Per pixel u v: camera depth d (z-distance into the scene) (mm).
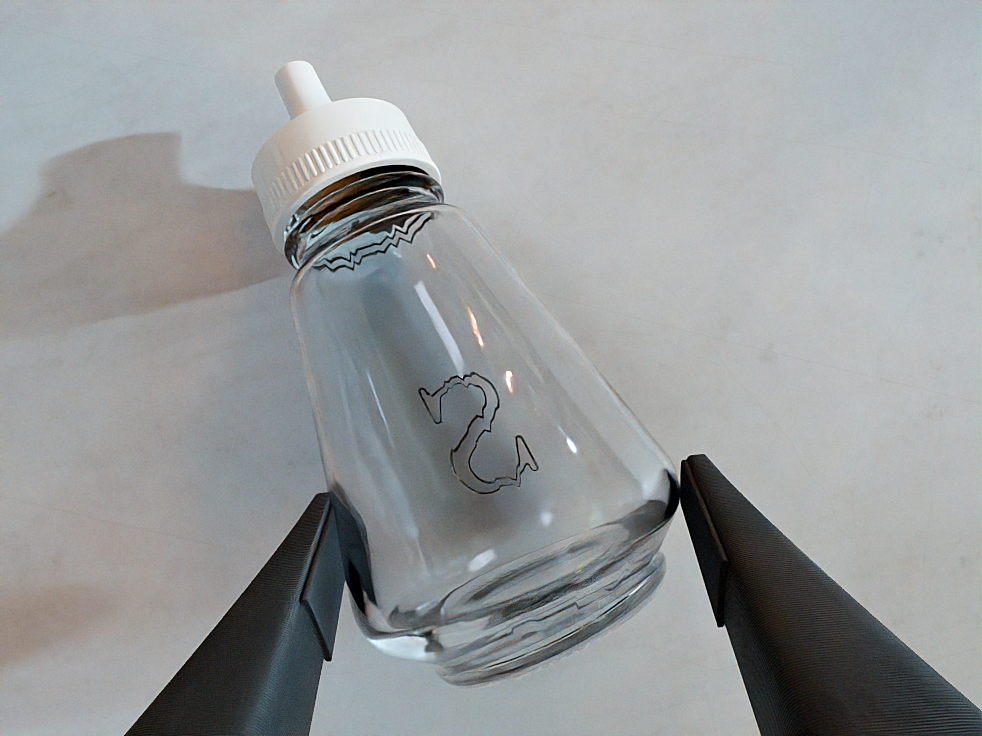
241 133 182
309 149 142
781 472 177
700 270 178
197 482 183
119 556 184
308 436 182
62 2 184
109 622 184
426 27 180
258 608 113
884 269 176
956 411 175
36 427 184
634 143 178
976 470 175
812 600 100
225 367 182
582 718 179
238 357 182
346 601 181
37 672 185
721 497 122
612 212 178
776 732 93
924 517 175
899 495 176
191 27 183
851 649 92
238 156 182
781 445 177
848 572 176
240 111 182
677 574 178
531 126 179
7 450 185
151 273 183
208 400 183
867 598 176
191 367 183
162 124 183
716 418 177
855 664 90
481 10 180
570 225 179
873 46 176
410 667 181
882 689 87
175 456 183
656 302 178
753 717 177
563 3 179
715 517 118
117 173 184
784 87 177
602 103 179
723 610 116
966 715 83
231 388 182
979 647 175
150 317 183
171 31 183
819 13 176
